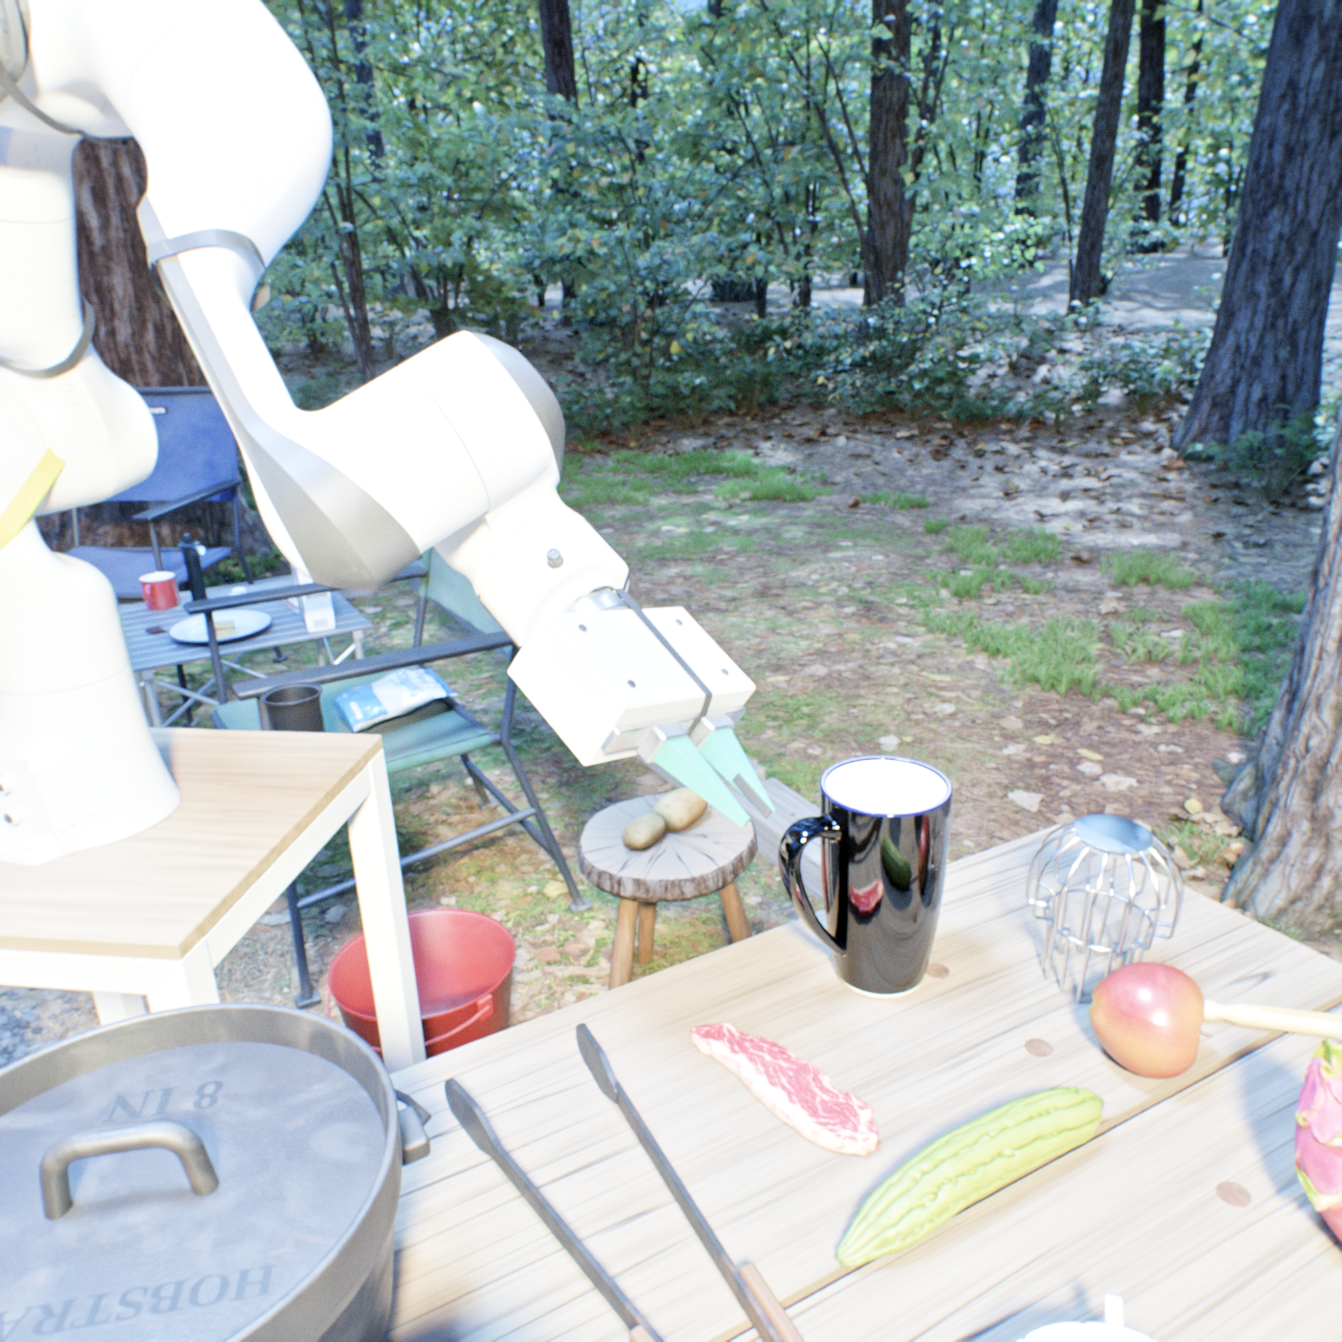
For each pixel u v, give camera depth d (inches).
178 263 25.32
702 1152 26.08
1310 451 203.74
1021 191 811.79
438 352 25.80
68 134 30.17
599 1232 24.13
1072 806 104.83
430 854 82.58
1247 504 206.96
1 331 33.24
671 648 27.63
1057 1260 23.12
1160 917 34.18
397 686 87.86
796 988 31.49
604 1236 24.03
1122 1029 26.99
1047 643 141.31
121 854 38.95
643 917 81.30
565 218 292.38
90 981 34.95
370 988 72.46
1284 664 135.52
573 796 110.15
